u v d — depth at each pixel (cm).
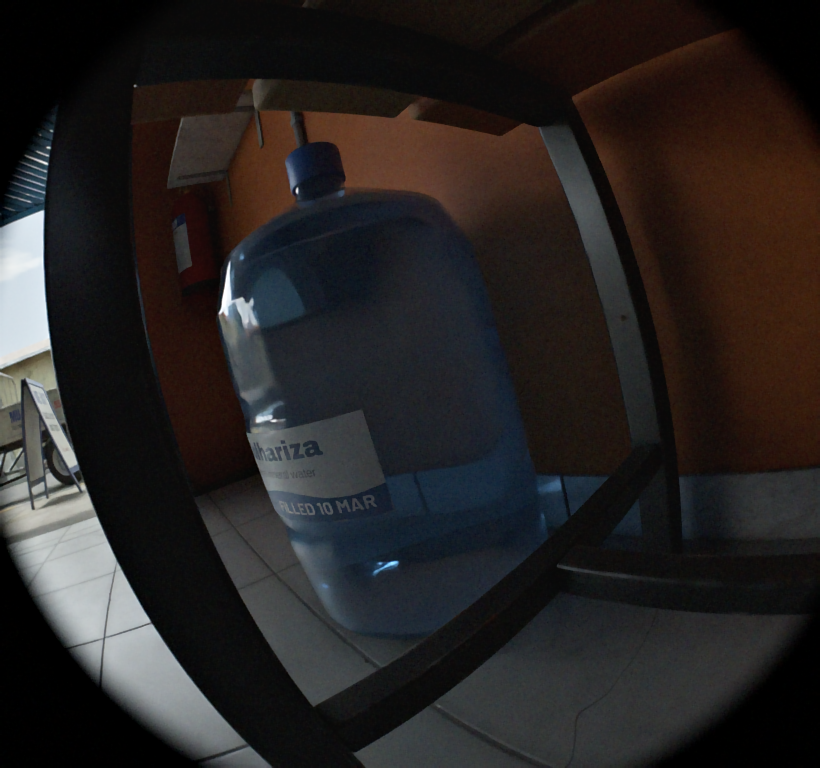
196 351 134.9
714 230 26.6
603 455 40.8
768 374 25.7
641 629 24.9
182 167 95.6
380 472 29.1
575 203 28.0
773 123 18.8
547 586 17.9
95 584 52.4
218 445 135.9
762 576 10.5
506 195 41.5
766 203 22.1
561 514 46.1
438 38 18.0
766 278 24.1
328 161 38.5
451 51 18.4
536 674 24.5
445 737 20.0
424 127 47.0
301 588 47.9
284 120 74.4
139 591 7.4
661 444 27.6
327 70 15.4
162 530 8.3
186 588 8.3
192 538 8.8
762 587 10.1
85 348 7.6
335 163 39.2
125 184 8.4
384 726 11.3
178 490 8.8
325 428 29.1
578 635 27.4
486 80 20.0
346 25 14.0
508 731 19.3
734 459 29.4
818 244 19.4
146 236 124.8
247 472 152.5
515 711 21.1
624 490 23.6
